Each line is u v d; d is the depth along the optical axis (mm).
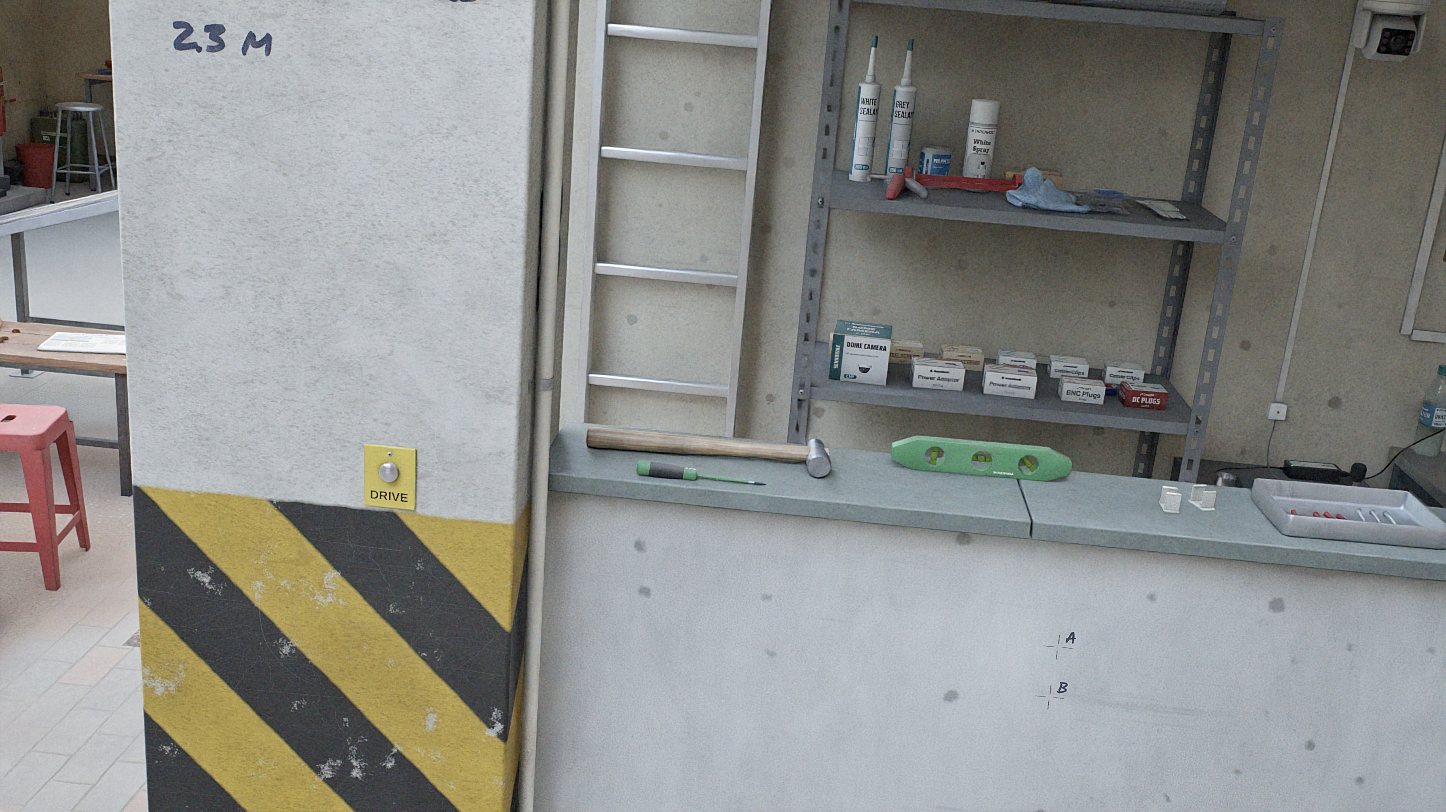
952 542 1760
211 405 1626
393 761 1748
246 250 1568
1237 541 1703
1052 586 1768
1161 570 1752
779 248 3488
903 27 3313
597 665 1846
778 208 3459
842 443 3626
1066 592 1769
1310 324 3451
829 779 1871
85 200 5319
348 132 1521
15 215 5420
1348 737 1800
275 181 1543
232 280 1579
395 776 1754
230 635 1712
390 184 1534
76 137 9580
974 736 1838
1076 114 3343
